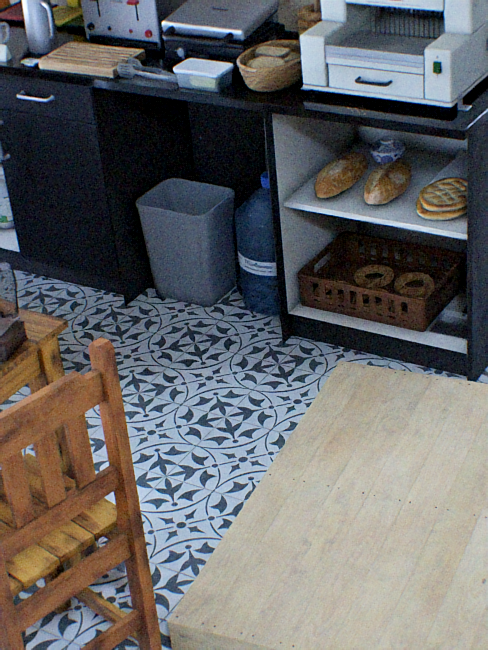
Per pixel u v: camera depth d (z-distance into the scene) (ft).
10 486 8.655
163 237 14.997
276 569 10.711
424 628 10.005
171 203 15.589
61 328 10.262
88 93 14.119
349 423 12.374
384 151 13.958
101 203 14.828
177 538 11.763
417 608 10.194
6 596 8.859
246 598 10.449
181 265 15.097
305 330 14.442
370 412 12.499
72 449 8.969
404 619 10.104
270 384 13.775
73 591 9.419
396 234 15.158
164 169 15.578
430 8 12.230
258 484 11.692
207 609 10.380
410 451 11.921
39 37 14.521
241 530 11.169
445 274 14.486
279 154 13.363
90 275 15.827
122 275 15.281
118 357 14.498
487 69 12.677
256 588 10.538
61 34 15.168
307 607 10.304
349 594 10.389
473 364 13.310
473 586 10.352
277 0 13.819
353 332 13.893
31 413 8.569
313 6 13.886
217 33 13.518
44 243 15.655
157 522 11.980
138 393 13.843
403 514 11.171
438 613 10.130
